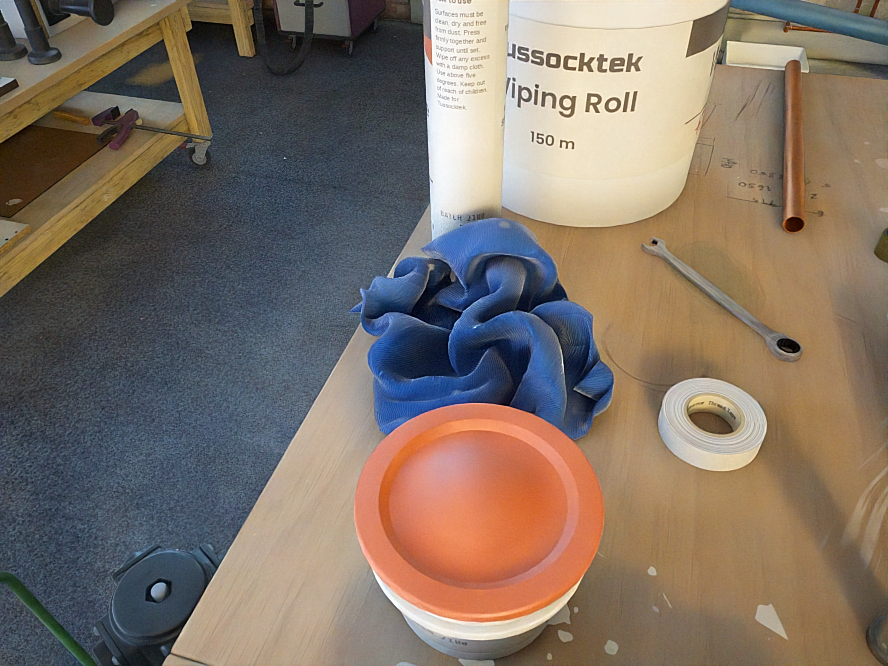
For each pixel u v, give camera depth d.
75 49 1.756
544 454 0.301
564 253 0.513
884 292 0.474
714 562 0.333
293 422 1.573
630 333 0.450
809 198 0.560
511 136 0.512
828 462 0.374
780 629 0.309
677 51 0.454
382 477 0.291
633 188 0.517
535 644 0.307
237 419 1.583
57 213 1.843
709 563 0.333
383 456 0.299
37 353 1.753
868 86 0.707
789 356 0.425
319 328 1.800
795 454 0.378
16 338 1.795
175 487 1.452
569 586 0.256
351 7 2.929
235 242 2.084
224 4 3.032
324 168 2.390
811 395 0.408
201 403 1.620
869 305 0.465
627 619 0.314
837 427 0.391
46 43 1.685
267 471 1.477
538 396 0.389
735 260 0.503
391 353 0.403
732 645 0.305
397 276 0.464
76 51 1.746
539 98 0.479
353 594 0.325
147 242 2.093
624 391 0.414
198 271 1.985
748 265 0.499
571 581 0.256
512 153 0.519
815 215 0.543
